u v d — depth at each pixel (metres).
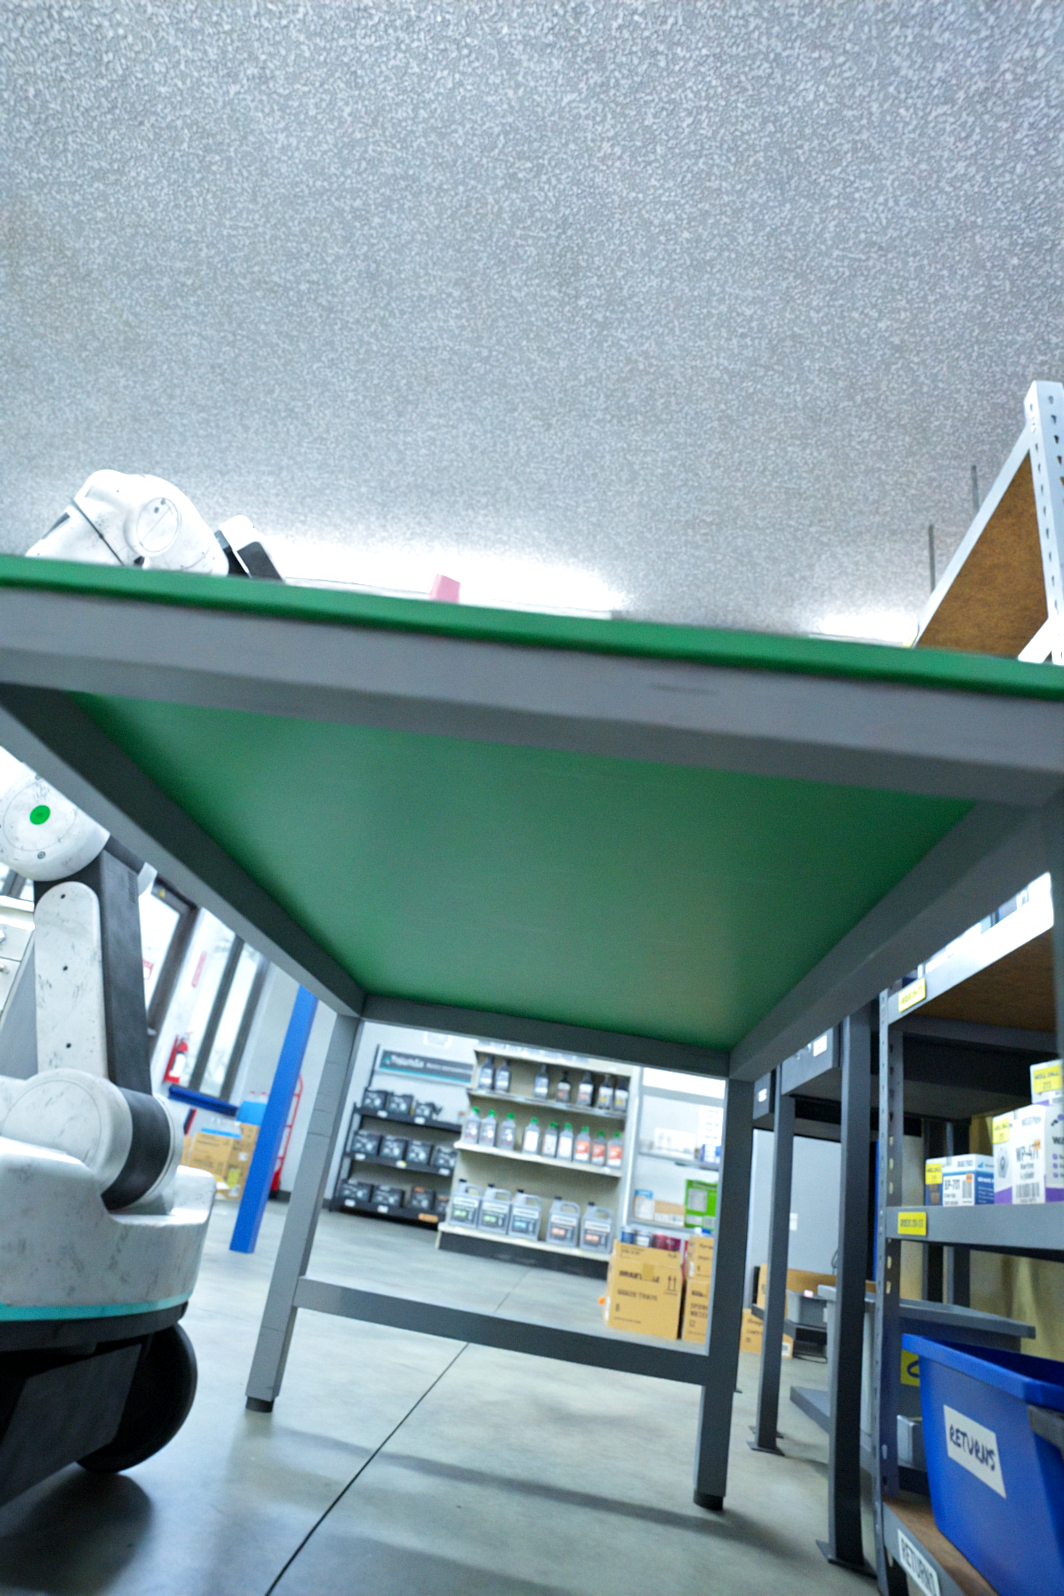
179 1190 1.221
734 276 2.451
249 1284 2.983
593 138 2.176
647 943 1.150
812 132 2.079
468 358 2.843
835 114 2.036
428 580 3.917
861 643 0.543
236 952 8.359
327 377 3.004
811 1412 1.764
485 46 2.026
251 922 1.194
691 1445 1.826
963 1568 1.107
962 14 1.866
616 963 1.270
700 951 1.142
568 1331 1.544
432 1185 8.938
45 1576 0.923
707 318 2.582
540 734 0.572
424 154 2.277
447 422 3.095
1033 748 0.519
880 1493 1.274
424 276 2.606
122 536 1.201
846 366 2.647
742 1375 2.893
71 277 2.779
